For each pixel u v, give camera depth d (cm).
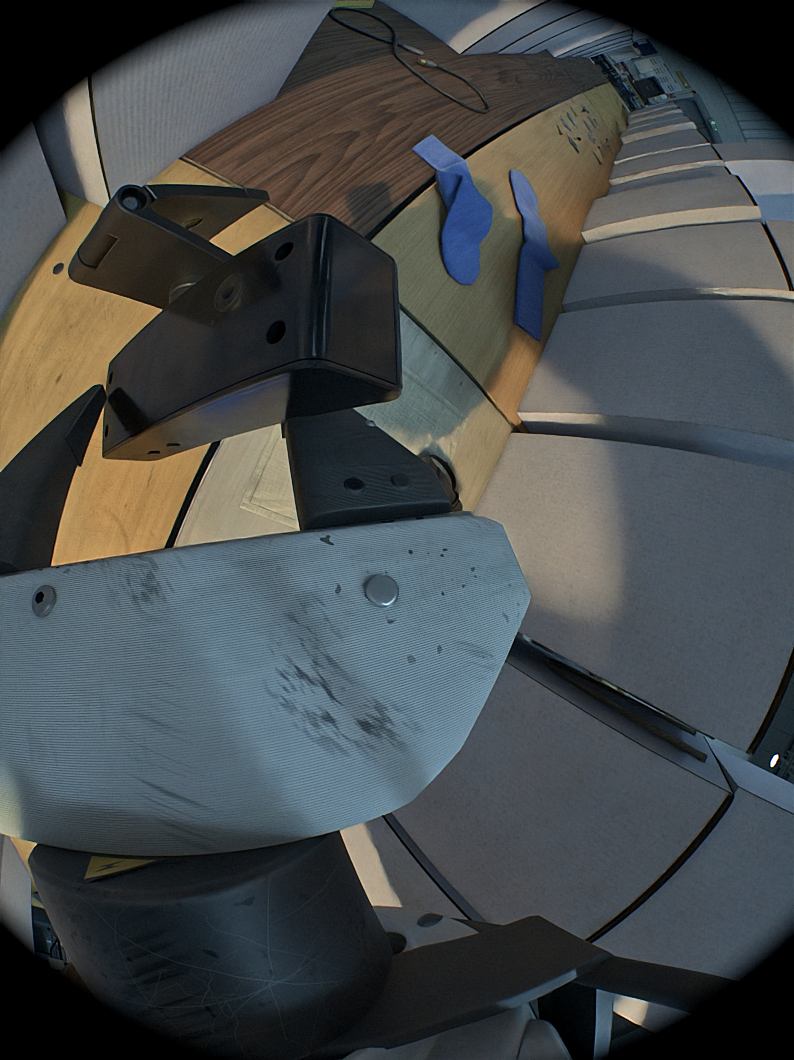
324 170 20.0
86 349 15.6
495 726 28.4
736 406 20.4
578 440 36.2
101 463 19.3
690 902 7.2
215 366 5.6
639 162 39.4
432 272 31.3
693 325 25.7
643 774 16.8
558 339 43.8
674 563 23.2
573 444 36.5
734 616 17.4
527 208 34.8
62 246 9.7
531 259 38.1
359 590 5.2
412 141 22.5
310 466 7.0
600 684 40.1
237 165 15.4
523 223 36.3
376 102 17.2
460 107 22.0
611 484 30.9
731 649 16.7
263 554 5.0
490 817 23.7
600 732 21.2
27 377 12.6
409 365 33.5
